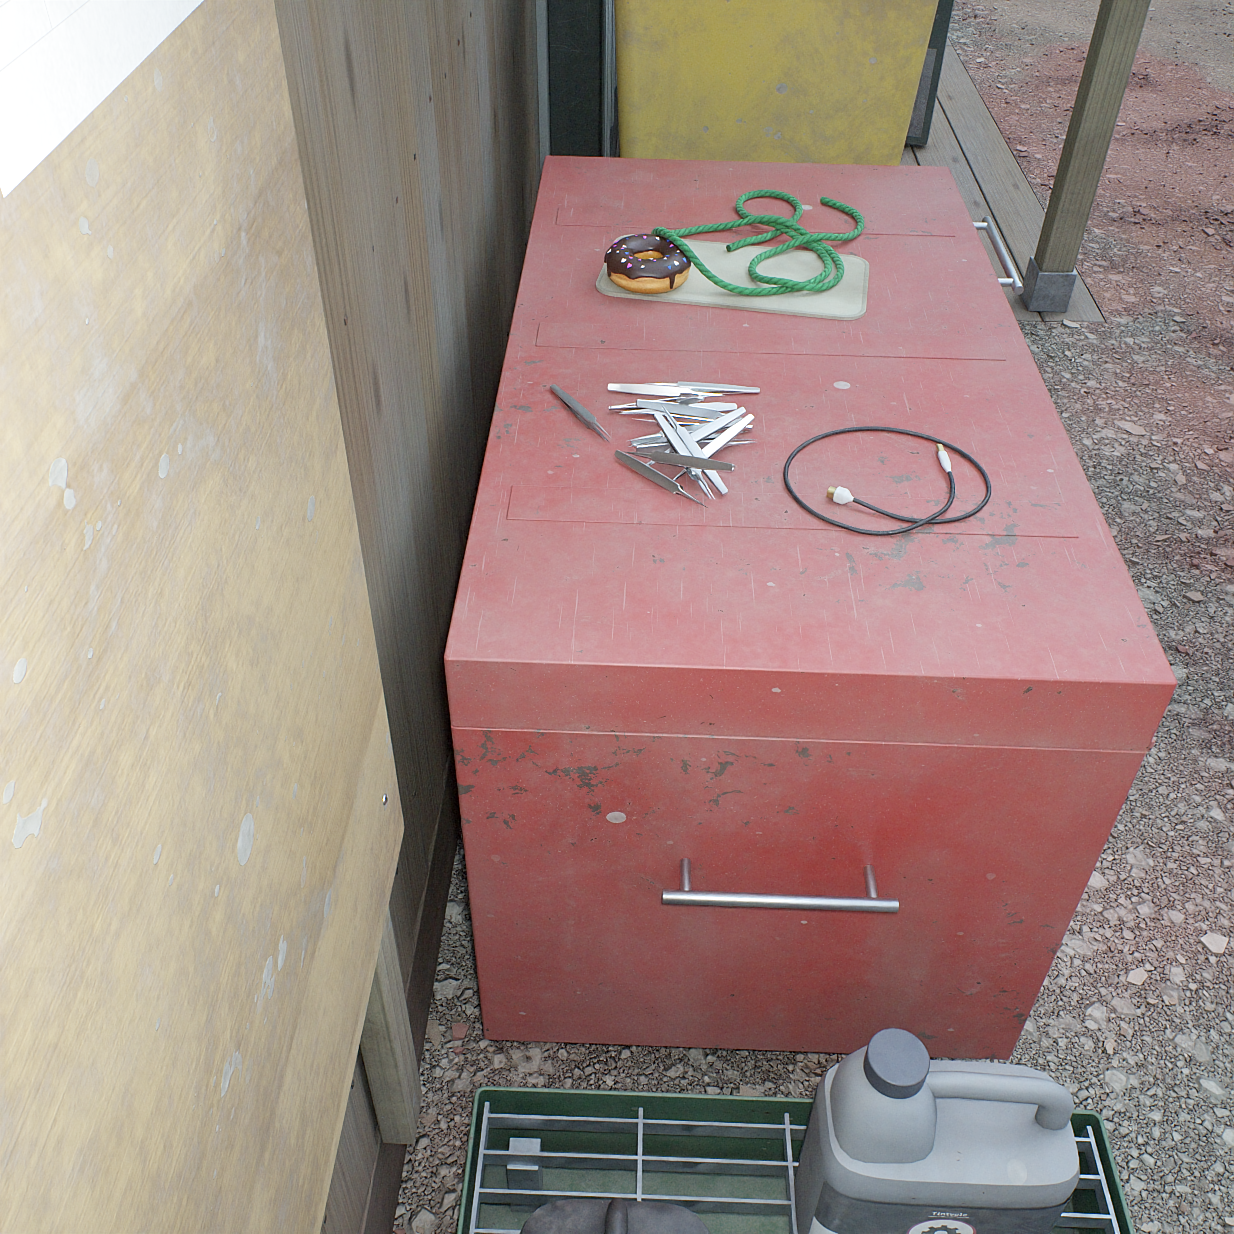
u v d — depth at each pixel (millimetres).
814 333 1299
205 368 468
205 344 467
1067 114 3612
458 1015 1380
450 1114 1292
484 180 1623
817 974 1178
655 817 1029
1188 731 1734
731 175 1624
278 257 556
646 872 1080
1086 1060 1353
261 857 561
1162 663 924
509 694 937
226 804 510
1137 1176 1258
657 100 1772
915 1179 930
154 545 424
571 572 993
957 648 933
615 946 1157
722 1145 1236
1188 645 1870
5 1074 335
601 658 917
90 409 372
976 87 3781
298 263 589
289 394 581
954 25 4264
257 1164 573
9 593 328
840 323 1320
